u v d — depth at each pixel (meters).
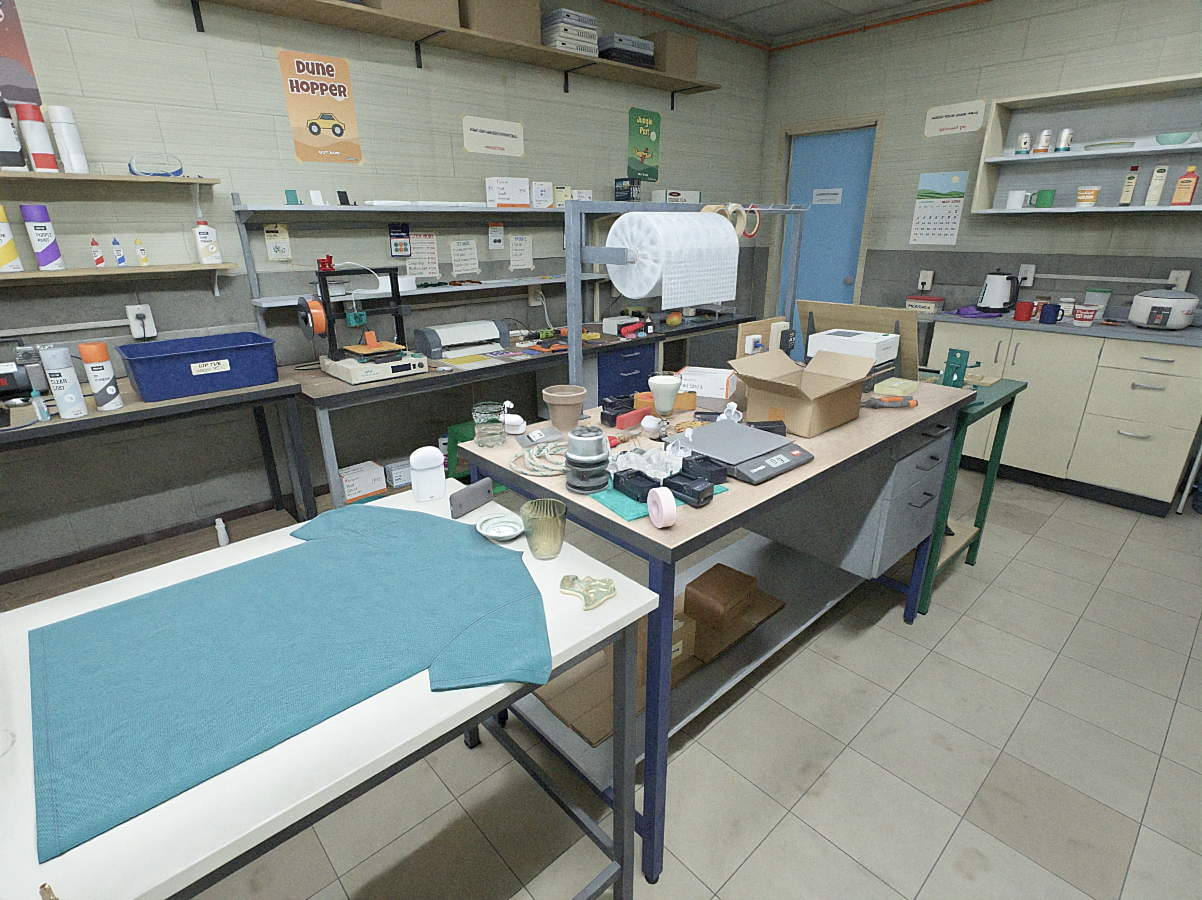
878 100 3.908
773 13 3.795
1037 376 3.187
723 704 1.865
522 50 2.876
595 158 3.560
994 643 2.122
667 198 3.732
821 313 2.290
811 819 1.504
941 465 1.957
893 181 3.959
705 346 4.711
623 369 3.276
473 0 2.618
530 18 2.813
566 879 1.371
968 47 3.496
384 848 1.443
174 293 2.377
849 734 1.752
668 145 3.918
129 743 0.731
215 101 2.311
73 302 2.186
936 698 1.881
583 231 1.544
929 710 1.835
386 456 3.155
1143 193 3.096
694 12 3.740
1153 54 2.963
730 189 4.436
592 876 1.377
